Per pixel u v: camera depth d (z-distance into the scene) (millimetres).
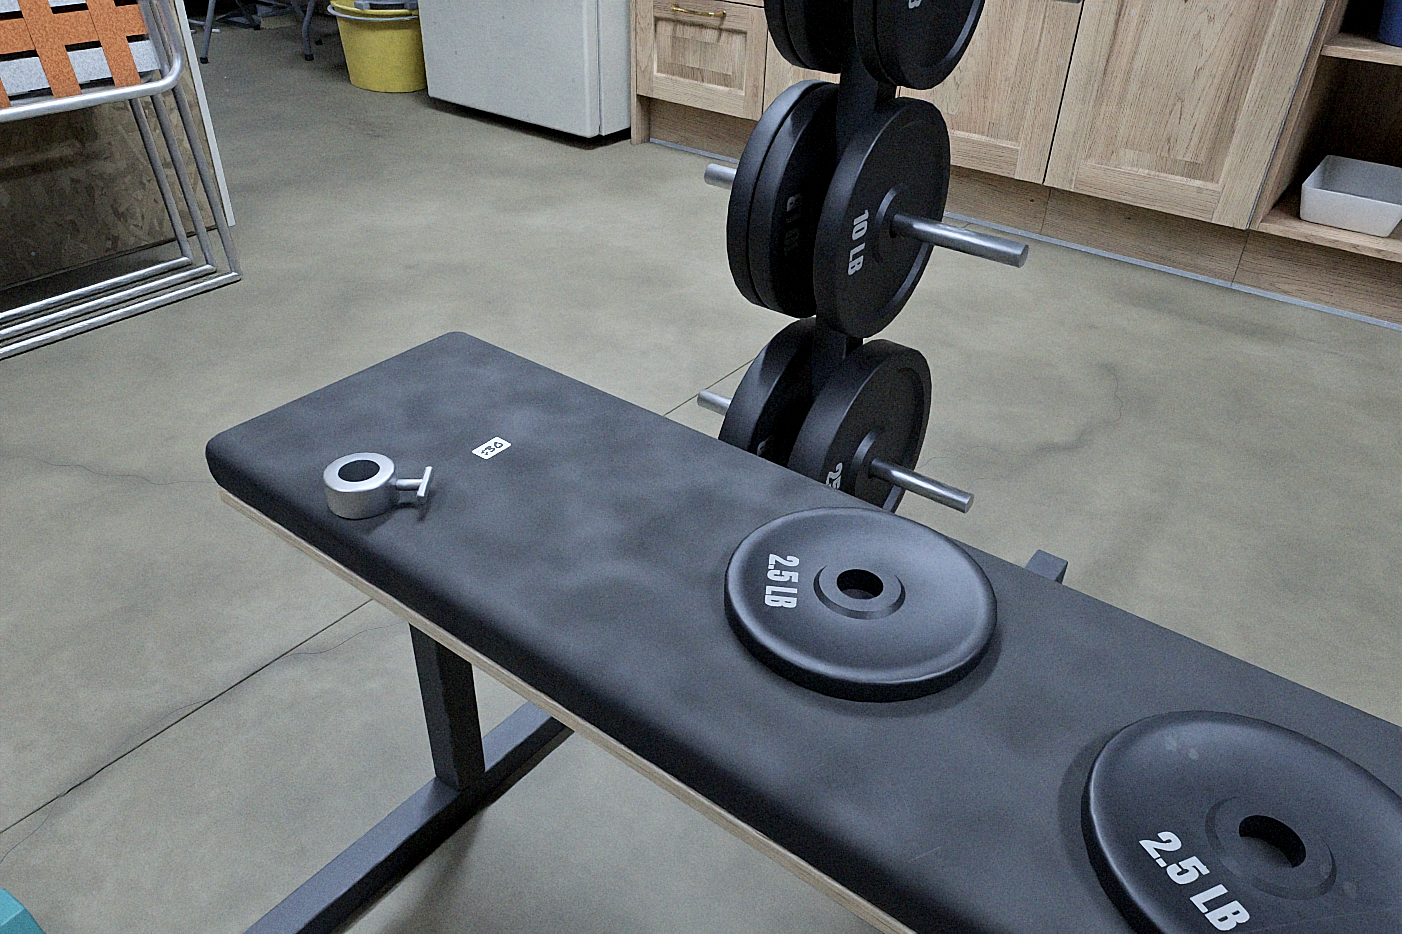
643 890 983
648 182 2768
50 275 2142
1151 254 2340
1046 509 1534
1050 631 604
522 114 3074
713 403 1323
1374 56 1908
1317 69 2009
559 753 1120
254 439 755
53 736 1120
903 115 984
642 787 1085
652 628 597
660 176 2814
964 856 473
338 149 2939
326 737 1130
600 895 977
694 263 2299
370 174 2759
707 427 1705
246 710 1159
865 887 488
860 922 961
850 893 507
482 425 781
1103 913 451
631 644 585
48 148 2043
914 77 935
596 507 696
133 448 1604
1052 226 2453
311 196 2600
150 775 1080
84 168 2111
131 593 1319
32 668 1204
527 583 627
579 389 832
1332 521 1528
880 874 478
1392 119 2361
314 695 1181
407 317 2025
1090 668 579
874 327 1111
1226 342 2033
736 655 580
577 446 760
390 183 2701
